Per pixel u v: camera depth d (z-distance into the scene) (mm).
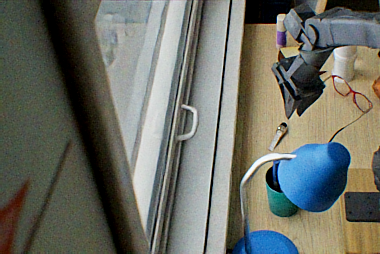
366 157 1464
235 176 1458
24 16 340
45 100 374
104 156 465
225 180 1361
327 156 997
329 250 1311
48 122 379
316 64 1348
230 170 1379
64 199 411
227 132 1452
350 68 1603
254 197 1414
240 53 1630
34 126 358
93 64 418
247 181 1121
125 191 514
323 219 1362
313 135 1521
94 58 421
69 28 381
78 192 440
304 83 1395
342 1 2455
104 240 511
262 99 1614
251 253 1292
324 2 1775
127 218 525
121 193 501
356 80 1633
